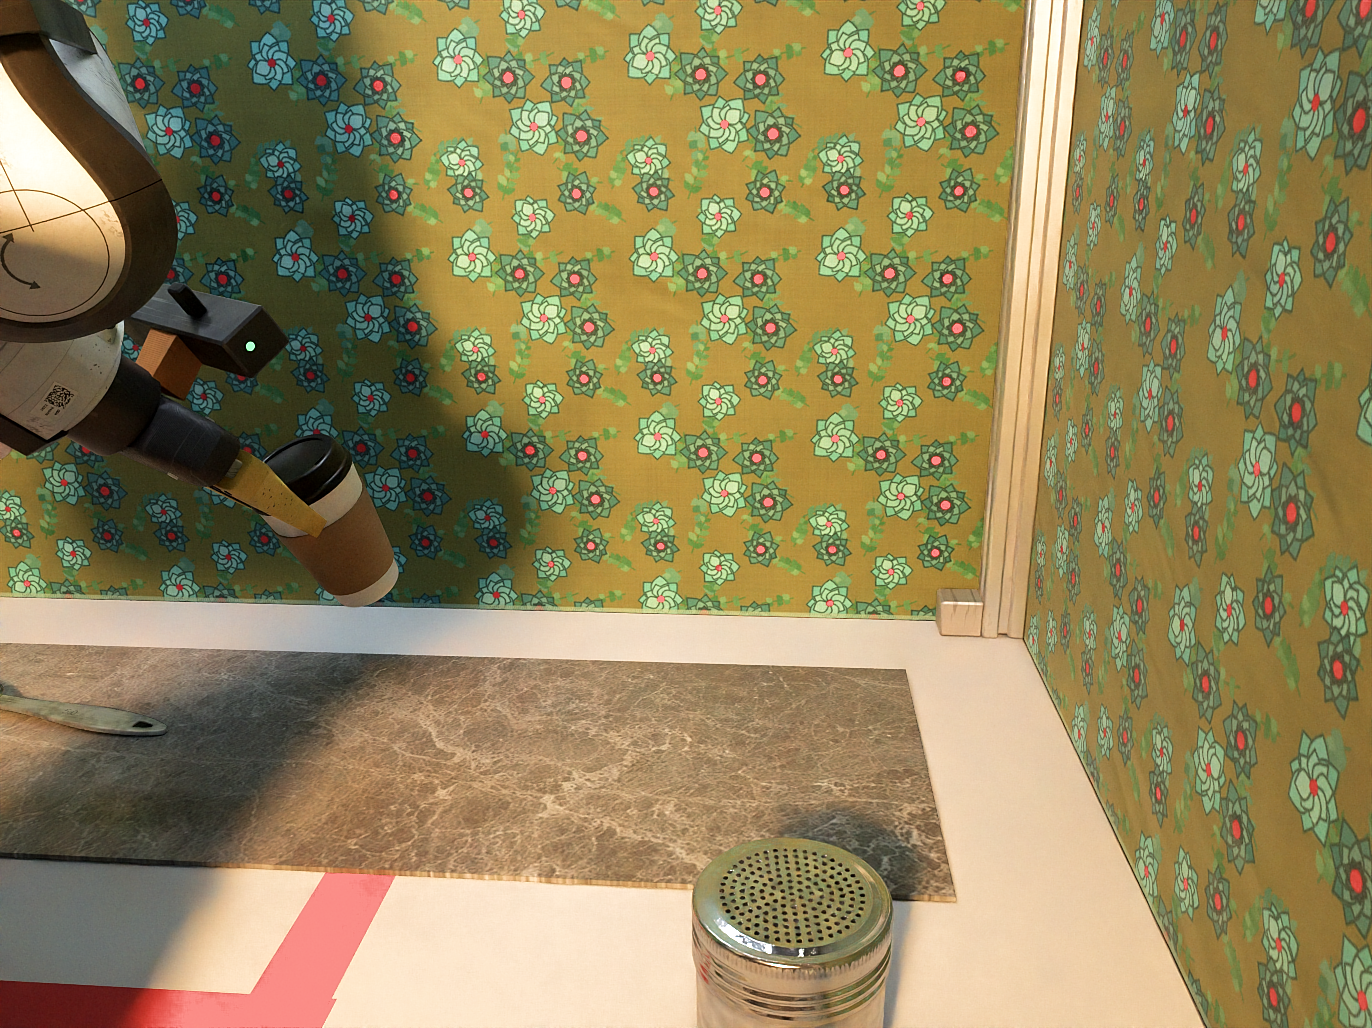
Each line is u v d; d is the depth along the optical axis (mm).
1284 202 390
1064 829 576
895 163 726
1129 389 562
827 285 755
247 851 560
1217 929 438
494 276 773
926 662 761
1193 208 478
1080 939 497
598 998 466
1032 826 579
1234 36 437
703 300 765
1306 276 373
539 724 679
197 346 577
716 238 751
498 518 831
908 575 817
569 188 749
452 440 814
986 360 762
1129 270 565
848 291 755
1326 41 362
